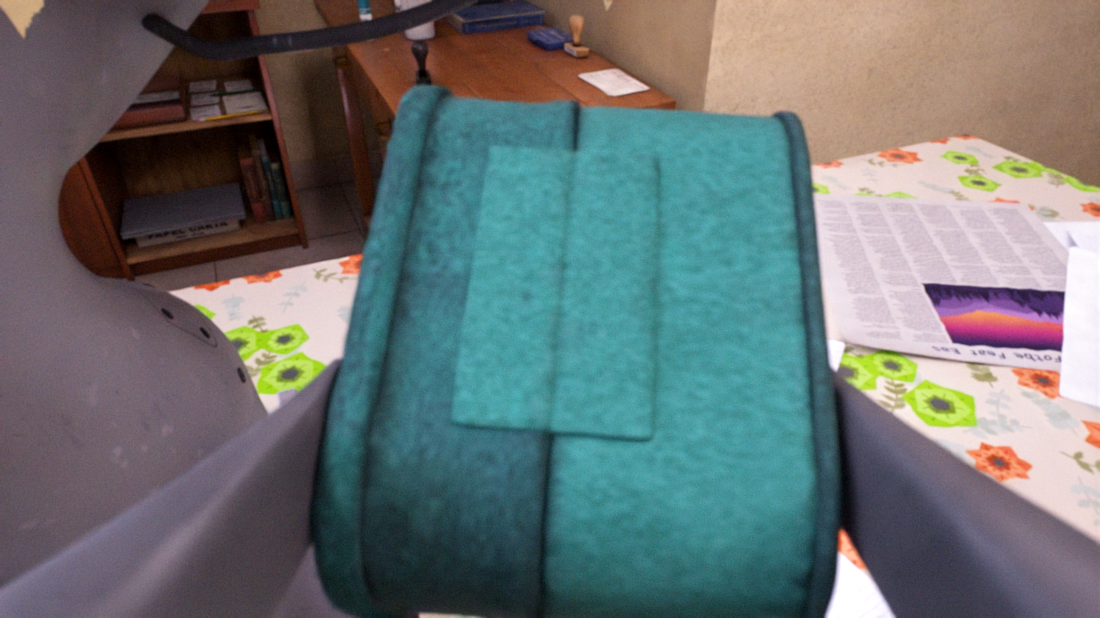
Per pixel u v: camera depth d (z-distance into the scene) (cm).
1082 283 81.9
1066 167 167.5
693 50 119.2
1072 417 65.0
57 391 25.3
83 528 28.6
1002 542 7.4
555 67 138.6
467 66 139.5
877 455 9.7
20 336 23.5
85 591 6.6
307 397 10.9
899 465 9.2
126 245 216.0
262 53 26.9
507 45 151.1
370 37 27.3
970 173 106.5
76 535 28.5
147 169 238.6
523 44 151.6
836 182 104.5
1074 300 79.3
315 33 26.8
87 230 202.8
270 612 9.2
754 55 118.5
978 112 146.4
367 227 220.9
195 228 219.3
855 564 52.7
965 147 114.2
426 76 129.1
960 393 67.6
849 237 91.4
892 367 70.7
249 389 36.9
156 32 26.4
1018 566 7.0
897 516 9.1
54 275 24.7
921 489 8.6
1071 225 93.3
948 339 74.2
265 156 218.1
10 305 23.0
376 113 152.3
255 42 26.7
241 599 8.3
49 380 24.9
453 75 135.0
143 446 29.2
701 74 118.6
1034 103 151.5
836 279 83.5
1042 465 60.4
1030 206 97.8
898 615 9.1
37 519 27.2
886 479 9.4
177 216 216.4
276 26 234.6
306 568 39.4
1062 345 73.2
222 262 224.0
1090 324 75.9
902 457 9.2
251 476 8.8
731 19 113.4
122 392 27.7
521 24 162.5
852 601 50.1
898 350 71.4
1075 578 6.7
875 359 71.7
